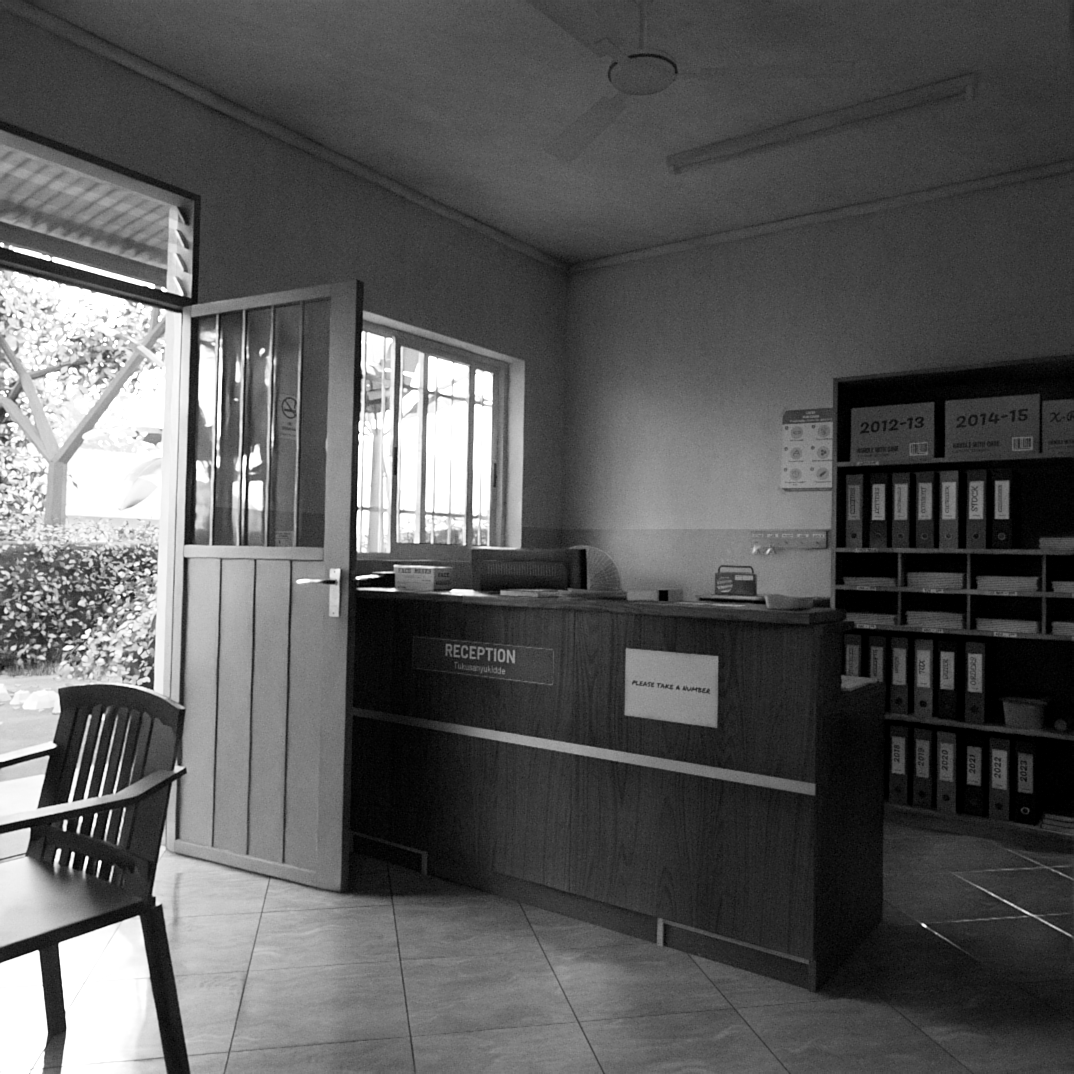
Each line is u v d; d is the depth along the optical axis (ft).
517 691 9.711
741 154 12.454
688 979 8.019
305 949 8.465
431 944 8.630
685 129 12.262
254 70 10.986
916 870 11.006
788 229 15.482
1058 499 12.914
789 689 7.956
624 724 8.923
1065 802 12.494
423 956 8.368
